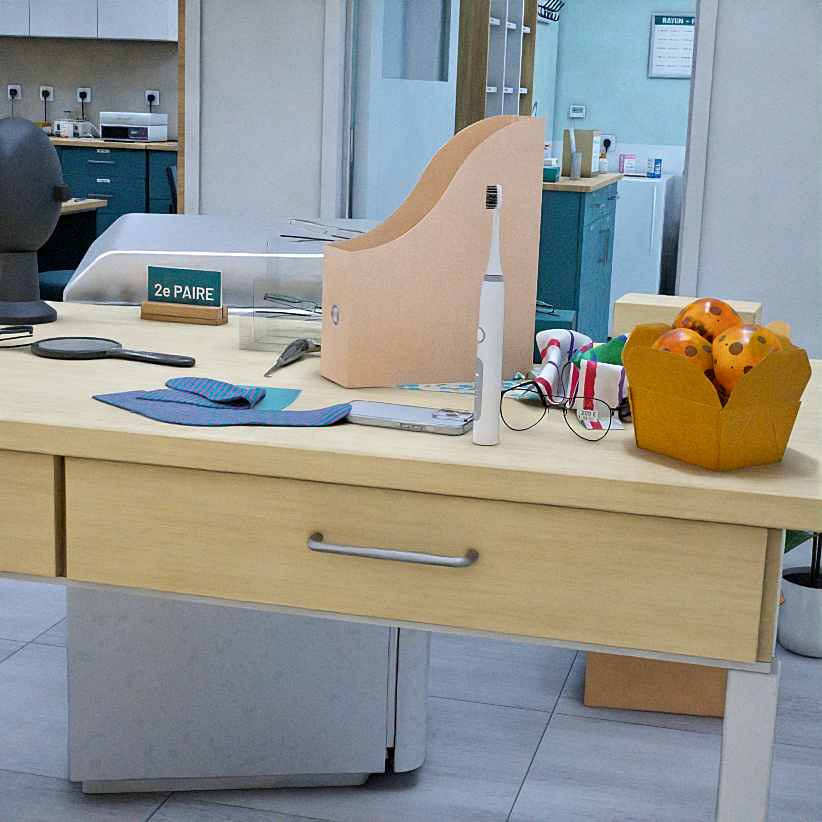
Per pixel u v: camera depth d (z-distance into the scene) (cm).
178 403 165.4
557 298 606.9
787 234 368.1
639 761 291.0
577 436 158.2
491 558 148.8
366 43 395.3
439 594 150.9
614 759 291.4
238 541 155.3
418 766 275.9
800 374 146.2
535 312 187.1
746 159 367.1
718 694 311.9
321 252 256.5
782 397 146.9
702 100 365.8
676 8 795.3
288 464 149.9
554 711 313.0
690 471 145.2
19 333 208.1
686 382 145.0
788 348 152.6
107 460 157.2
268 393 173.9
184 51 407.9
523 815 267.5
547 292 607.5
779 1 358.2
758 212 368.8
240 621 263.4
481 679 328.6
